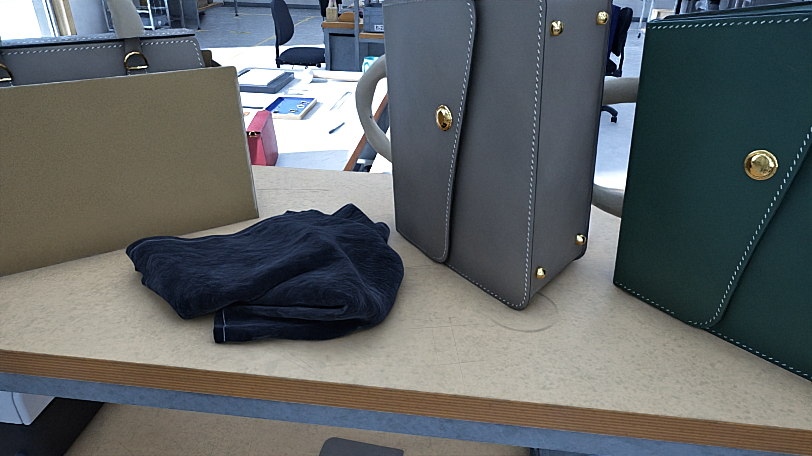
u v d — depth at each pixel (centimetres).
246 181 67.1
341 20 435.1
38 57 55.0
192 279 50.8
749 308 47.5
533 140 45.5
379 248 56.3
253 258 54.4
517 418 44.1
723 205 45.7
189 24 883.3
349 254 55.6
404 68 55.3
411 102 55.6
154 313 52.0
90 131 56.7
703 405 43.3
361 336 49.7
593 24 48.6
